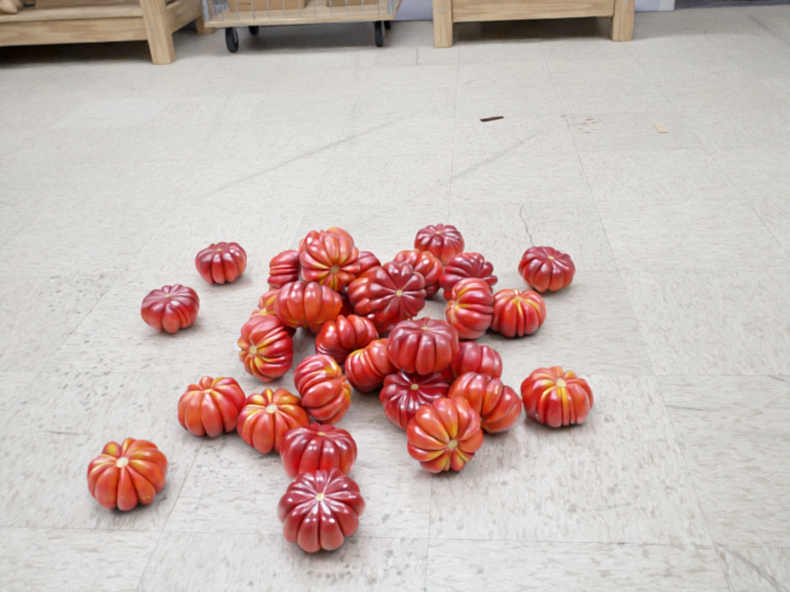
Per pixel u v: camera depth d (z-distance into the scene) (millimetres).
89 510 898
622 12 2775
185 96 2490
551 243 1433
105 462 891
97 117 2335
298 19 2853
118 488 869
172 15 2968
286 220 1590
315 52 2949
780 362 1075
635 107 2128
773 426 960
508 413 936
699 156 1779
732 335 1139
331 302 1074
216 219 1614
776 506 846
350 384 1046
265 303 1155
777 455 915
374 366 1006
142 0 2796
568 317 1207
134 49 3188
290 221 1584
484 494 886
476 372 998
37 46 3364
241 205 1672
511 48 2829
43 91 2654
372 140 2004
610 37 2872
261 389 1086
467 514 861
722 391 1026
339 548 829
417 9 3355
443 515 862
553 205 1582
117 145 2085
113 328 1253
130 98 2507
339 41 3100
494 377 1011
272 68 2760
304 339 1193
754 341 1122
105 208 1700
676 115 2048
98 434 1019
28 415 1063
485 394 924
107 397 1089
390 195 1675
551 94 2282
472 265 1209
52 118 2353
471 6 2823
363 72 2636
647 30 2972
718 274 1298
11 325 1279
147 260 1463
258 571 808
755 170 1687
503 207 1587
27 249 1536
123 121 2282
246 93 2481
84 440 1009
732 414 984
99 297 1346
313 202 1665
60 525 880
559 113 2118
